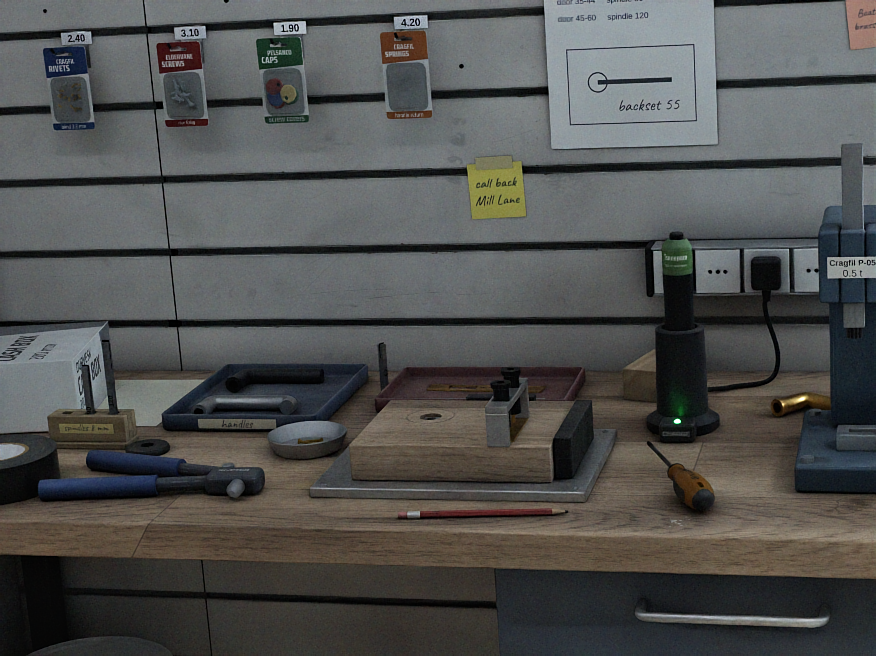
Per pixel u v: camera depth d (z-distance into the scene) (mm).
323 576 2571
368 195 2414
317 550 1890
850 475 1871
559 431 1955
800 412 2160
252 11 2388
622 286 2363
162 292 2520
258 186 2447
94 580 2661
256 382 2427
